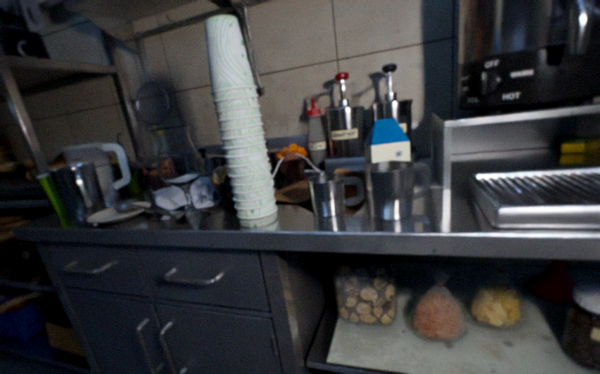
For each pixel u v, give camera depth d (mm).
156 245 582
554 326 644
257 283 571
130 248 661
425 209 478
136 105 1064
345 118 767
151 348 765
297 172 804
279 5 875
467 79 563
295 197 625
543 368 555
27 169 1272
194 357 717
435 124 690
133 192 929
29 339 1414
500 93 511
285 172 807
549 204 357
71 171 682
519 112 497
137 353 796
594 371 535
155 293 684
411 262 971
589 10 380
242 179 527
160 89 1104
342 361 635
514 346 610
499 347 613
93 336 843
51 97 1300
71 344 1219
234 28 471
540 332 634
